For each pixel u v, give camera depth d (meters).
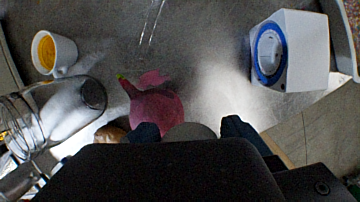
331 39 0.138
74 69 0.193
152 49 0.175
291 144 1.182
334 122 1.059
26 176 0.273
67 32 0.175
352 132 1.068
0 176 0.450
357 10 0.101
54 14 0.166
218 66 0.174
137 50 0.167
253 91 0.180
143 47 0.175
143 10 0.159
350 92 0.937
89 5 0.160
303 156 1.219
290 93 0.175
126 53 0.179
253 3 0.144
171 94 0.148
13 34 0.180
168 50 0.174
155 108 0.130
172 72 0.182
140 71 0.186
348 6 0.102
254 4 0.144
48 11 0.164
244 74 0.174
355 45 0.118
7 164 0.349
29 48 0.188
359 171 1.259
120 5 0.159
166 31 0.166
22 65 0.201
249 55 0.166
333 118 1.047
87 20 0.167
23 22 0.171
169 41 0.170
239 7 0.148
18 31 0.178
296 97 0.176
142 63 0.182
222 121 0.084
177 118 0.140
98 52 0.182
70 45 0.163
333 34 0.130
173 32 0.166
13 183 0.227
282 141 1.179
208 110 0.195
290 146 1.190
